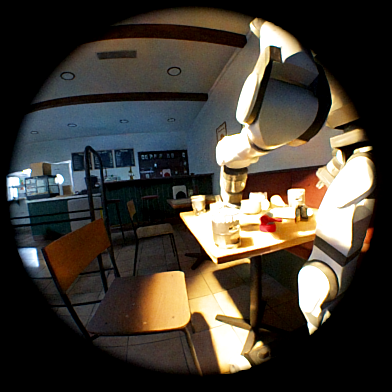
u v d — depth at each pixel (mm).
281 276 1303
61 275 463
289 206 977
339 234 388
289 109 216
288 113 219
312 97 211
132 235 3182
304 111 214
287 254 1227
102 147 5519
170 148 6071
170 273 890
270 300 1141
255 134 265
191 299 1266
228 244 473
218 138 3331
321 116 213
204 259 1933
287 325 879
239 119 257
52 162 5120
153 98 3250
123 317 571
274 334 806
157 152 5943
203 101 3819
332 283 388
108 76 2506
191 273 1666
